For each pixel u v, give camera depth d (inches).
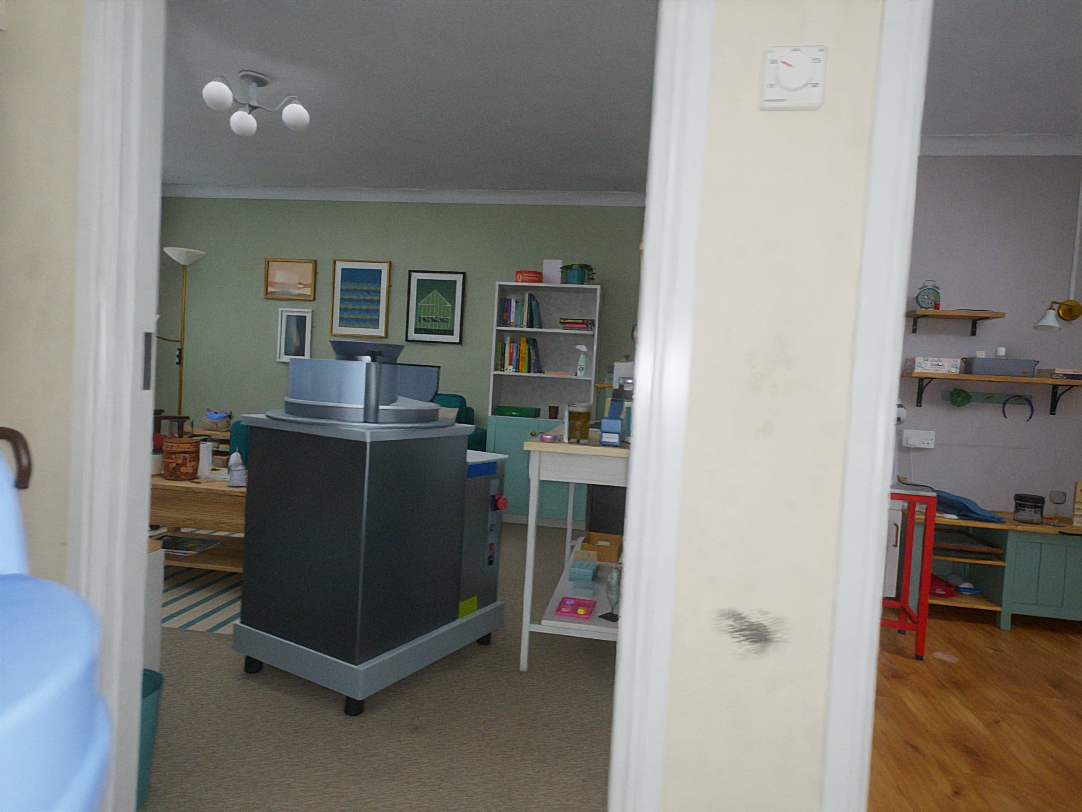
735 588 40.99
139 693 52.16
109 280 46.93
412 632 82.86
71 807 14.20
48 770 13.73
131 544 49.58
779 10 39.61
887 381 38.69
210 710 75.93
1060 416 131.88
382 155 163.38
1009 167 132.01
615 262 185.59
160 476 120.00
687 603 41.49
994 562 119.49
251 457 83.78
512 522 180.84
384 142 153.94
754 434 40.54
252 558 83.75
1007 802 67.93
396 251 195.64
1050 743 80.39
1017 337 132.66
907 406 136.22
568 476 89.58
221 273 204.75
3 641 15.71
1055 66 103.10
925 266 134.91
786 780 40.86
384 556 77.47
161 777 63.57
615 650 99.23
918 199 134.76
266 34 107.01
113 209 46.89
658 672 41.23
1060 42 96.36
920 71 38.12
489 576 96.69
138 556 51.00
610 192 182.21
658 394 40.80
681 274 40.29
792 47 38.74
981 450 134.29
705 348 40.85
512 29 100.60
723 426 40.82
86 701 15.49
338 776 65.09
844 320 39.53
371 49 109.65
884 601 114.31
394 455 77.59
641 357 42.57
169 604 107.15
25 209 48.11
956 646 109.87
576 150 151.42
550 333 183.31
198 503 112.90
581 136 142.59
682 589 41.51
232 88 129.05
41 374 48.32
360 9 97.74
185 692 79.68
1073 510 122.36
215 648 92.09
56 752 14.01
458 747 71.21
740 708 41.17
